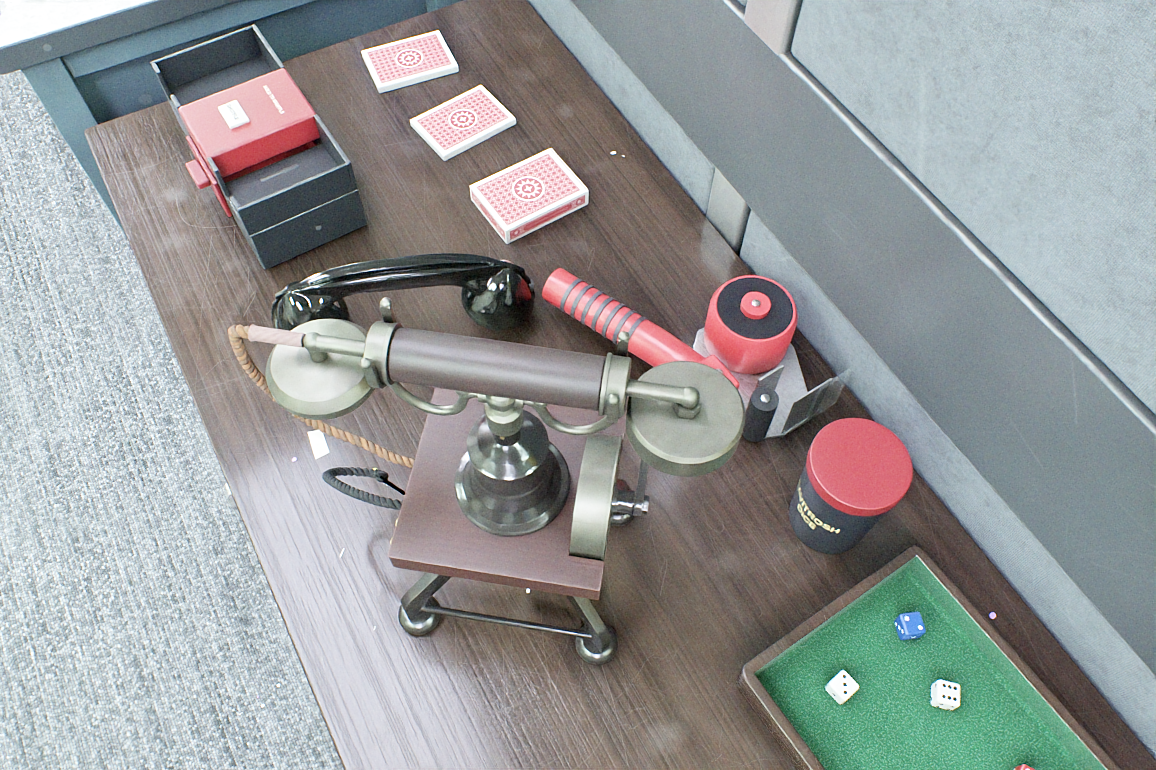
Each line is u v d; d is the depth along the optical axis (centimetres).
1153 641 59.4
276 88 84.7
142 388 170.3
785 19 65.7
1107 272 50.7
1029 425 61.1
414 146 92.9
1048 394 58.3
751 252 84.9
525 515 56.2
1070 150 49.5
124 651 145.6
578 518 54.4
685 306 83.2
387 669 66.2
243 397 77.6
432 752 63.4
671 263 85.7
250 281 83.9
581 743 63.8
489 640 67.4
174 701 141.8
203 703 141.7
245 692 142.6
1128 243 48.7
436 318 82.1
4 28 92.1
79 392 169.7
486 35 101.7
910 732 63.9
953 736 63.9
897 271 66.6
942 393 68.0
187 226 87.1
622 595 69.3
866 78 61.2
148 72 109.1
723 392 47.6
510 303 77.5
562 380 45.1
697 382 47.9
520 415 50.2
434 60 98.3
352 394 48.0
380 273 74.4
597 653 65.7
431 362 45.6
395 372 46.1
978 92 53.4
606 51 93.8
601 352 80.5
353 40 101.0
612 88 96.2
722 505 73.2
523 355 45.5
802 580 70.1
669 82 84.3
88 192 194.7
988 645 65.5
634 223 88.1
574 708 65.0
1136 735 65.4
